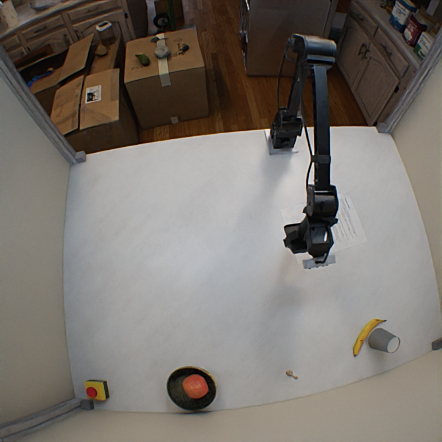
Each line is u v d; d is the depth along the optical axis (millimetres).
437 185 903
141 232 1030
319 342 887
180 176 1105
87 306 934
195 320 923
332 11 1534
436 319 883
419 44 1129
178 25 2596
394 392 594
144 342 895
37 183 855
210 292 956
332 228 1027
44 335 751
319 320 914
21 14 1579
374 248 997
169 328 913
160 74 1596
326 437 462
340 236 1016
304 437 492
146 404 815
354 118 2113
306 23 1673
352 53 1864
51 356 754
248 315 927
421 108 903
